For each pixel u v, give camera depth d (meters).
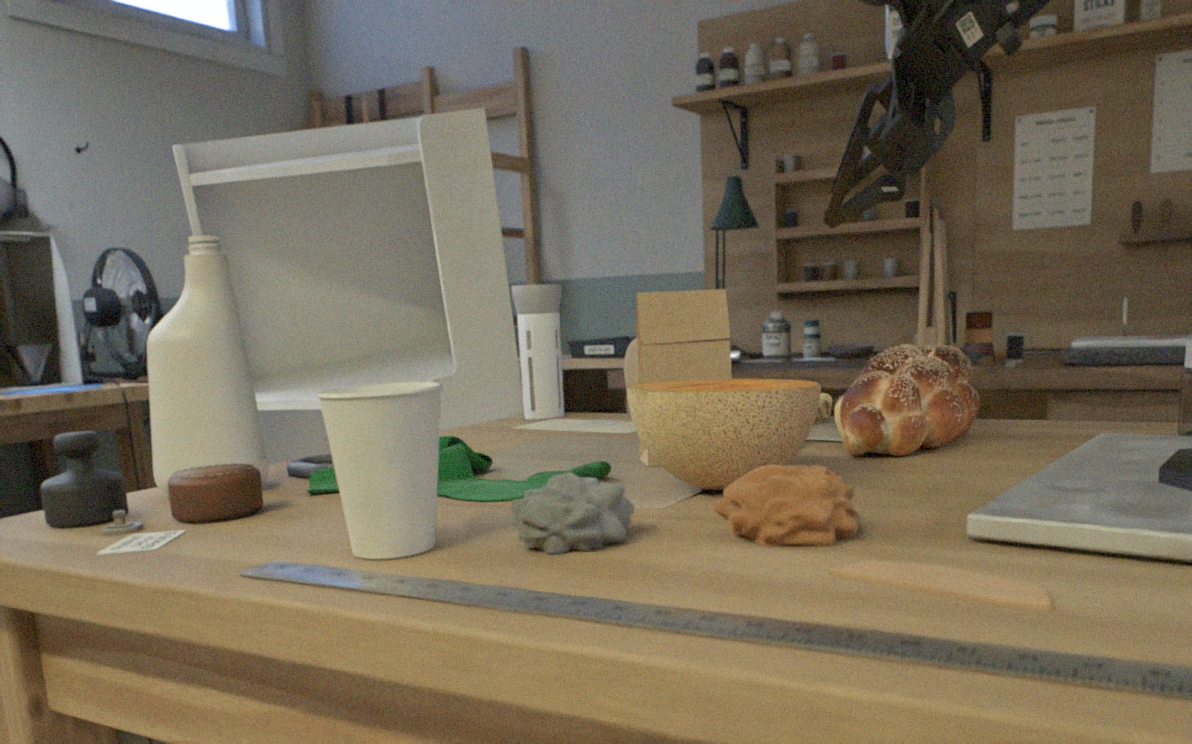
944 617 0.460
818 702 0.389
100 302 2.911
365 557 0.617
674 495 0.779
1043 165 2.648
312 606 0.527
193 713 0.673
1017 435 1.020
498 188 3.545
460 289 1.613
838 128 2.898
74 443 0.762
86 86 3.110
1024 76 2.634
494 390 1.685
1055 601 0.476
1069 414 2.168
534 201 3.446
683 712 0.421
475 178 1.581
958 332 2.835
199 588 0.573
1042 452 0.908
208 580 0.587
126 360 3.097
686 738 0.423
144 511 0.818
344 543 0.668
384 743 0.585
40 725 0.763
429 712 0.561
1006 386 2.184
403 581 0.556
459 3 3.486
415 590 0.537
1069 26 2.562
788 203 3.012
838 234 2.904
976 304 2.797
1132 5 2.486
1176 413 2.066
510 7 3.388
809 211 2.984
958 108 2.728
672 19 3.110
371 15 3.685
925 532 0.625
